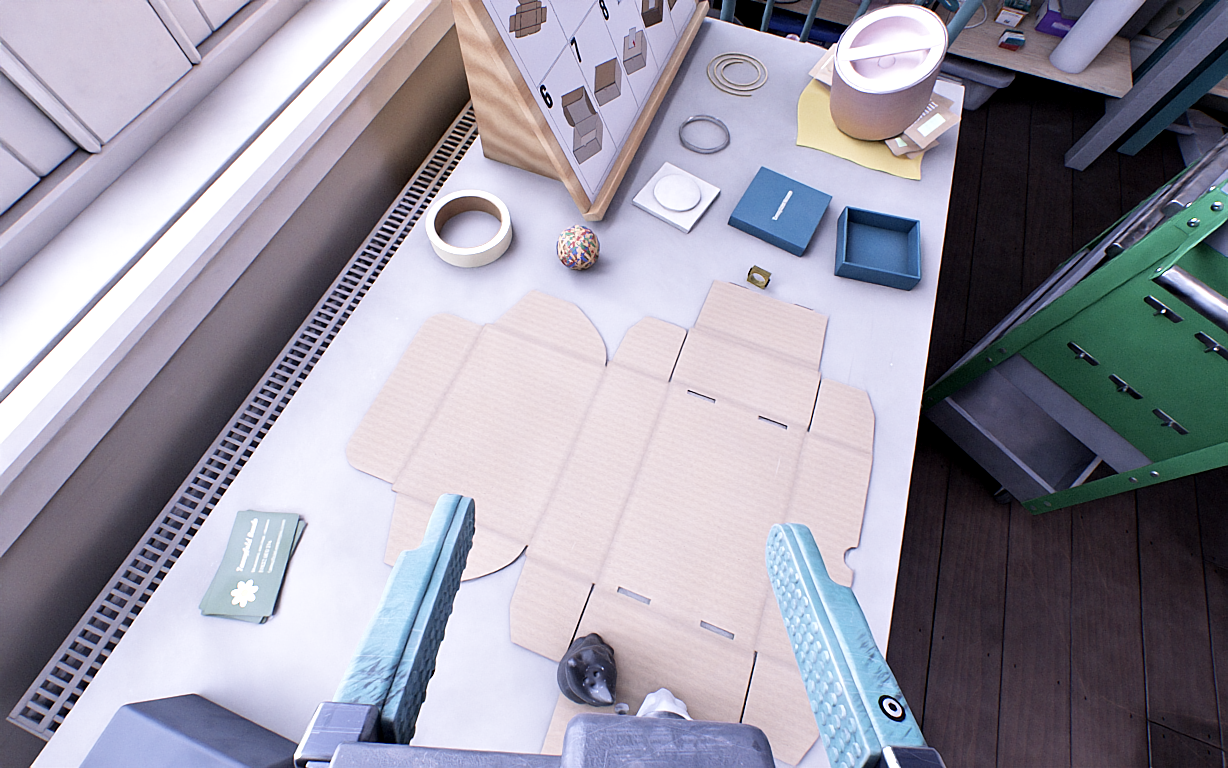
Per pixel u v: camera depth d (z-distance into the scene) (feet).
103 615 1.629
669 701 1.283
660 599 1.514
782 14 6.149
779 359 1.863
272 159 1.685
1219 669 3.790
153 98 1.636
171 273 1.497
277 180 1.706
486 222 2.083
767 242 2.092
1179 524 4.228
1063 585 3.995
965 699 3.648
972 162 5.880
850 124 2.263
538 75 1.723
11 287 1.441
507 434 1.706
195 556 1.525
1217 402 2.662
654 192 2.135
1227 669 3.792
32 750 1.740
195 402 1.871
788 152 2.312
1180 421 2.842
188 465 1.937
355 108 2.031
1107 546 4.133
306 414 1.719
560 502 1.620
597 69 1.985
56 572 1.610
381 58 1.951
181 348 1.746
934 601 3.912
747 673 1.444
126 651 1.418
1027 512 4.222
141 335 1.461
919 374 1.869
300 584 1.504
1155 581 4.032
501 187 2.163
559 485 1.643
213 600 1.465
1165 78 4.943
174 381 1.763
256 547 1.530
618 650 1.455
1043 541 4.129
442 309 1.907
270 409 1.929
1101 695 3.692
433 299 1.923
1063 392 3.288
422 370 1.791
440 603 0.458
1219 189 2.227
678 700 1.392
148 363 1.600
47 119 1.455
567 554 1.557
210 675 1.402
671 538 1.588
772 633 1.488
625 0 2.092
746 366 1.845
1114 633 3.866
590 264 1.952
